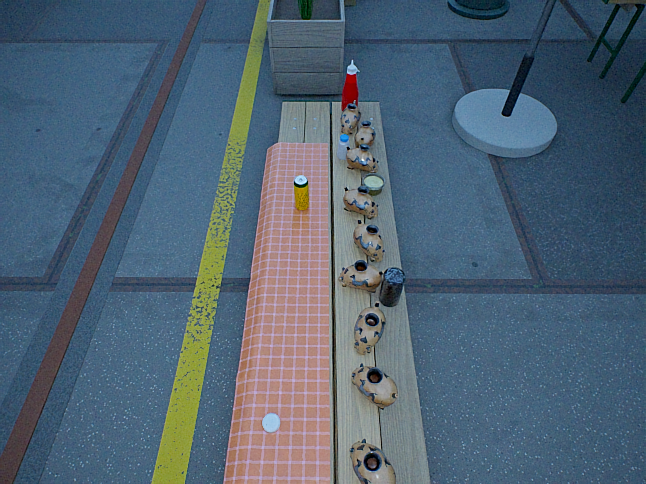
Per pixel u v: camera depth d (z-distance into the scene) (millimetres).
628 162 2134
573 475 1268
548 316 1598
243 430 1206
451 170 2100
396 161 2142
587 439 1330
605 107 2425
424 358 1496
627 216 1909
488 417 1372
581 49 2834
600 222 1887
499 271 1725
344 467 1145
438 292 1664
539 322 1582
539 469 1278
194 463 1290
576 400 1405
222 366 1480
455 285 1684
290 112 2144
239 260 1762
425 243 1816
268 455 1162
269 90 2540
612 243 1813
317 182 1828
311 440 1186
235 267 1740
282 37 2196
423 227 1871
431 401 1404
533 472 1273
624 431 1345
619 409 1387
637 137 2257
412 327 1571
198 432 1345
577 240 1824
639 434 1339
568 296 1652
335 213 1717
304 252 1594
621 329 1564
